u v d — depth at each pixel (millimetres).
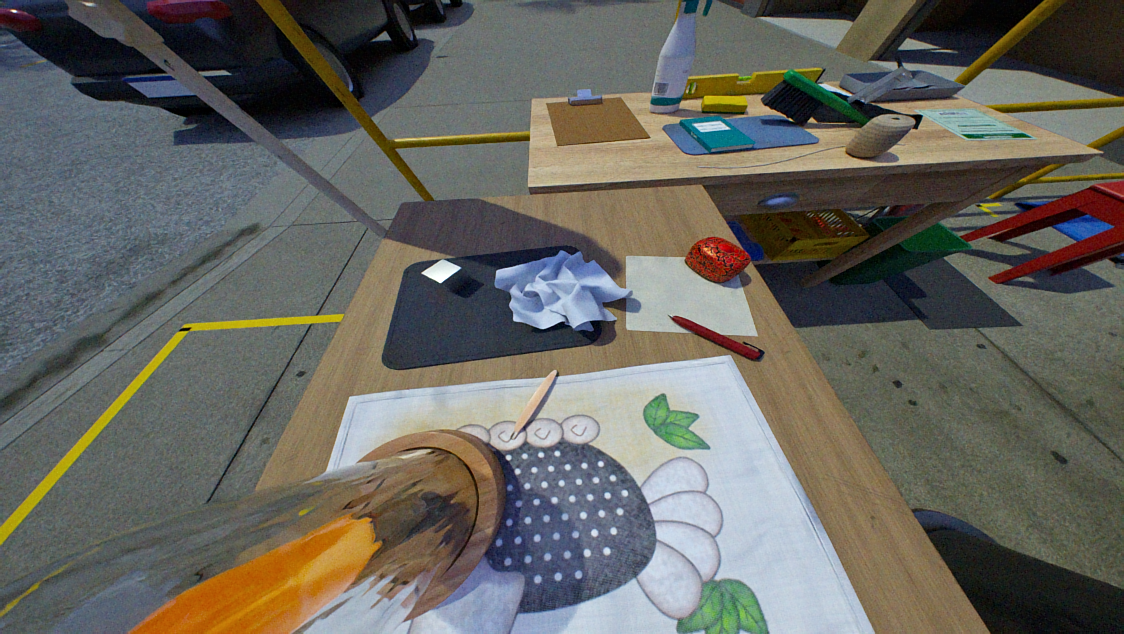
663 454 245
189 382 1000
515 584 199
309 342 1085
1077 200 950
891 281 1172
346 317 346
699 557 204
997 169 572
